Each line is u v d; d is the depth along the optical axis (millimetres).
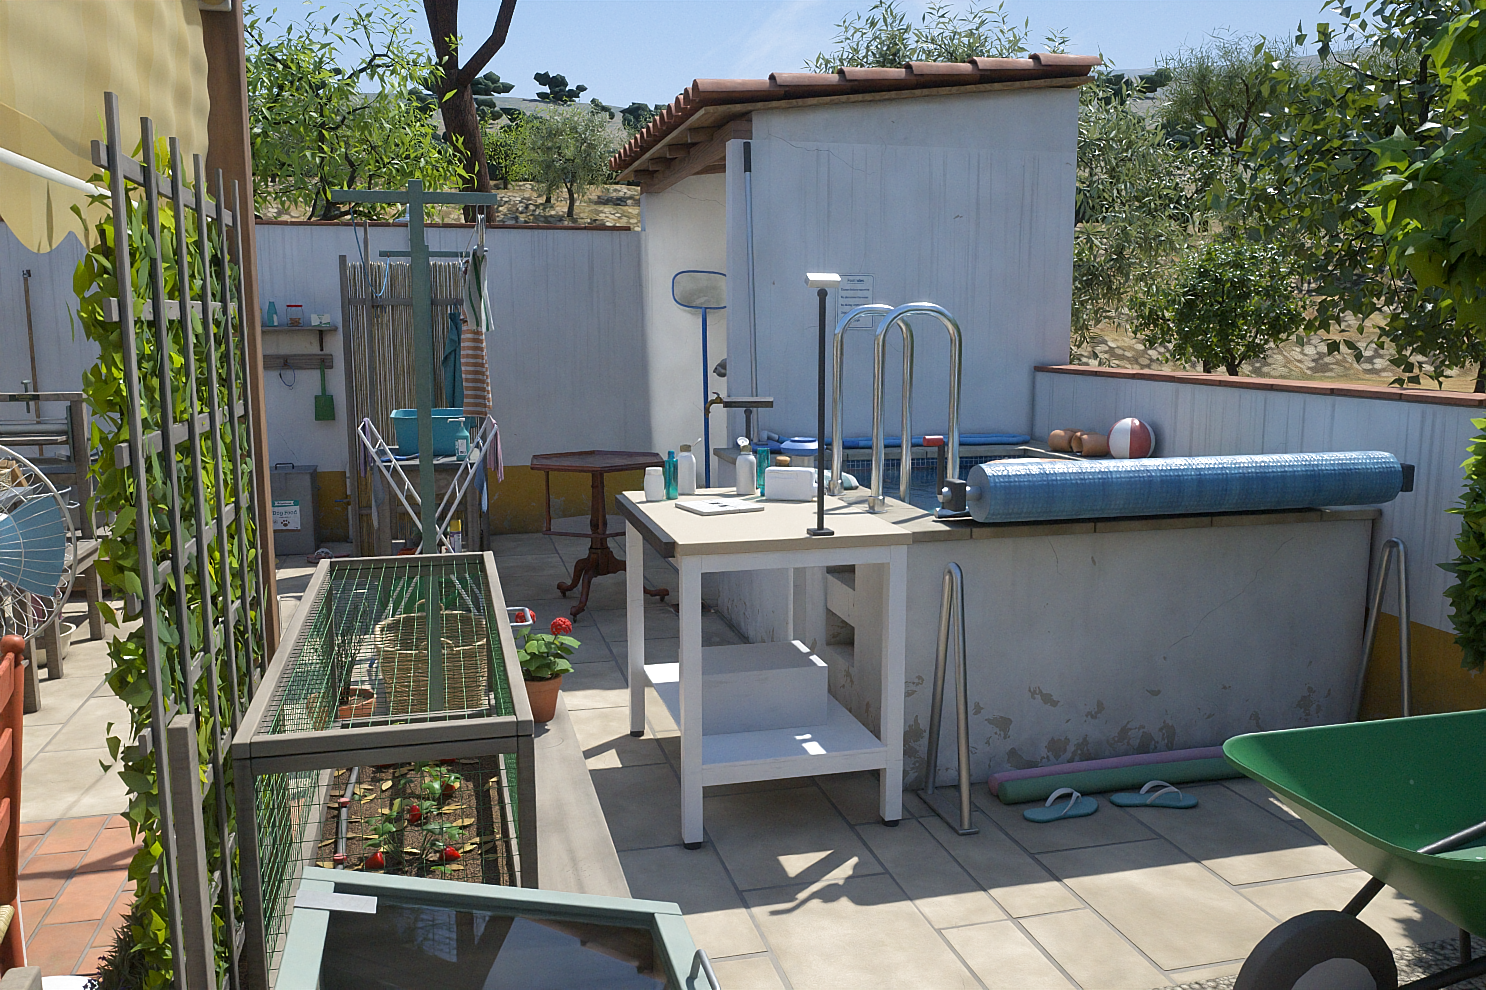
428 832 2020
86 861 3101
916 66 5544
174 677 1397
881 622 3646
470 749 1547
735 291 5647
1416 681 3748
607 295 7870
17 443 5101
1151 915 2820
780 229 5658
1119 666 3711
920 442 5773
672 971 1393
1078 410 5688
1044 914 2834
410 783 2394
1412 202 4710
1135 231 10964
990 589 3558
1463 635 3384
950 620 3539
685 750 3133
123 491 1256
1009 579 3569
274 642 2437
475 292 4161
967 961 2623
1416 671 3746
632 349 7964
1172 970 2585
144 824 1331
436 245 7553
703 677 3347
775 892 2945
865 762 3271
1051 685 3659
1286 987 2091
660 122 6255
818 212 5692
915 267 5856
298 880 1899
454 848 2113
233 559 1772
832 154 5668
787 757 3210
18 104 1217
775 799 3519
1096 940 2707
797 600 4125
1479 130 4801
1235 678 3828
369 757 1515
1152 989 2504
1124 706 3737
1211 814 3402
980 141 5846
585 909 1498
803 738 3351
